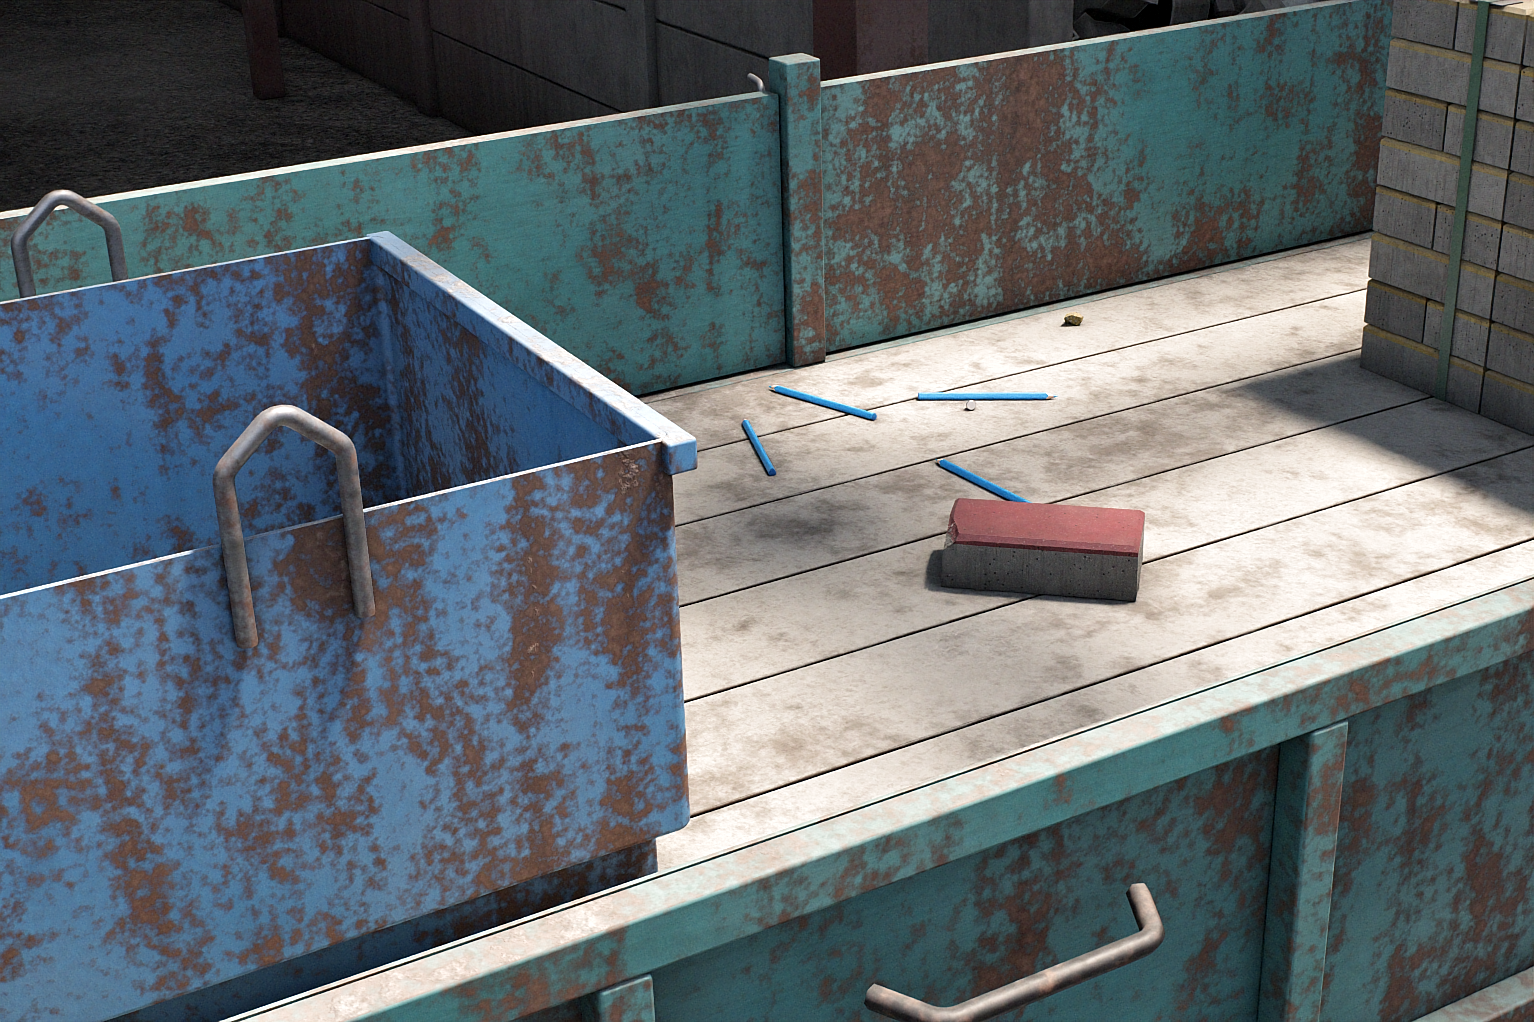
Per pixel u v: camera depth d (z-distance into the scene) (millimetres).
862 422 2549
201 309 1879
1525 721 1363
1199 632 2025
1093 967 1120
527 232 2486
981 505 2167
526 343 1653
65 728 1313
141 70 8572
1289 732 1205
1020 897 1180
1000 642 2018
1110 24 5278
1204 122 2953
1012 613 2073
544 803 1519
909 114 2699
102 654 1308
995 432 2507
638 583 1493
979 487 2359
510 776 1496
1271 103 3004
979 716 1890
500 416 1759
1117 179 2910
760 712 1909
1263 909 1294
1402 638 1244
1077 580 2091
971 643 2018
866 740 1857
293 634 1369
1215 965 1290
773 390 2658
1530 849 1418
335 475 2003
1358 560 2158
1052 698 1923
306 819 1424
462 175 2419
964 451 2462
